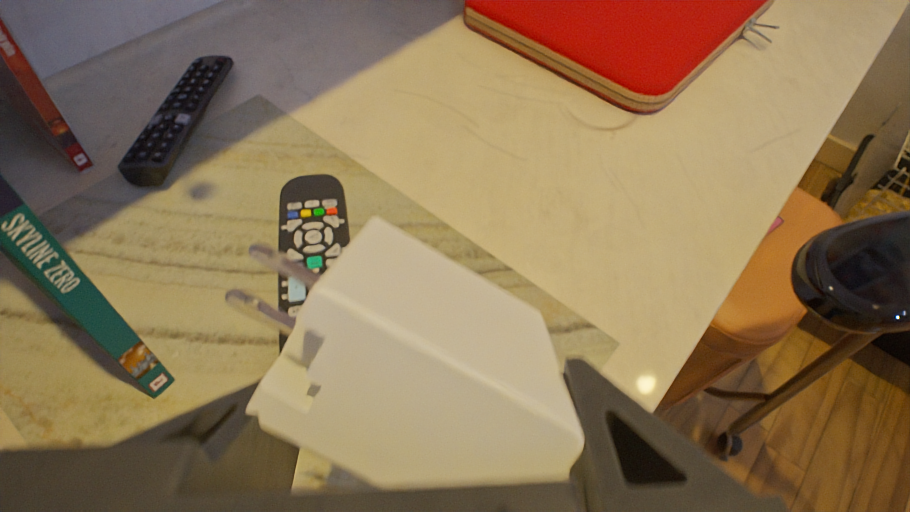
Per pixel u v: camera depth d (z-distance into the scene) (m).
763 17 0.667
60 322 0.359
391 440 0.107
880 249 0.404
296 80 0.533
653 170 0.487
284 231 0.389
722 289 0.413
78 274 0.243
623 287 0.408
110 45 0.546
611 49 0.544
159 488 0.075
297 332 0.112
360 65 0.554
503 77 0.556
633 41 0.555
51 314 0.362
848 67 0.612
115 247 0.398
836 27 0.665
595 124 0.521
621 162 0.491
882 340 1.231
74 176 0.441
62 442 0.313
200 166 0.452
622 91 0.521
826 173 1.620
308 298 0.099
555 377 0.123
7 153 0.451
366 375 0.103
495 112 0.522
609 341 0.377
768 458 1.091
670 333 0.387
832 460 1.095
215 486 0.086
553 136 0.506
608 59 0.533
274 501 0.073
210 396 0.336
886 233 0.414
